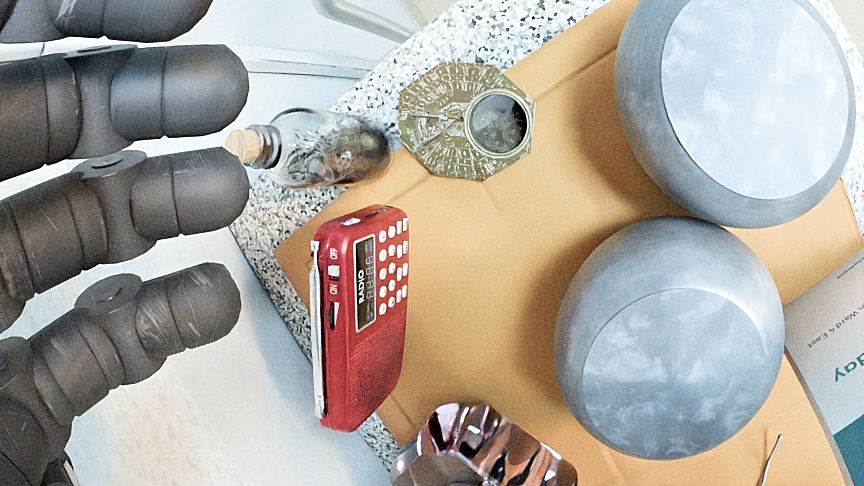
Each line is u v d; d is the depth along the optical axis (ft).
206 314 0.331
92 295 0.307
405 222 0.880
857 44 2.267
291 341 1.132
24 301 0.238
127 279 0.329
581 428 0.876
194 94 0.250
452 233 0.884
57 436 0.241
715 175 0.461
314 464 0.989
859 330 0.439
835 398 0.389
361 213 0.812
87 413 0.639
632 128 0.537
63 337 0.260
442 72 0.783
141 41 0.181
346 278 0.722
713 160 0.458
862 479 0.258
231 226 1.123
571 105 0.742
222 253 1.089
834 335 0.483
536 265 0.835
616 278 0.566
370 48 2.485
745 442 0.738
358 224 0.752
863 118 0.524
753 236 0.664
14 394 0.208
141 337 0.308
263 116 1.467
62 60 0.198
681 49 0.440
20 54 0.526
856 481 0.264
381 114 0.892
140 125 0.246
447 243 0.892
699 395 0.523
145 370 0.318
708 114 0.447
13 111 0.171
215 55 0.256
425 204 0.890
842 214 0.579
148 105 0.239
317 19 2.154
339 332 0.748
